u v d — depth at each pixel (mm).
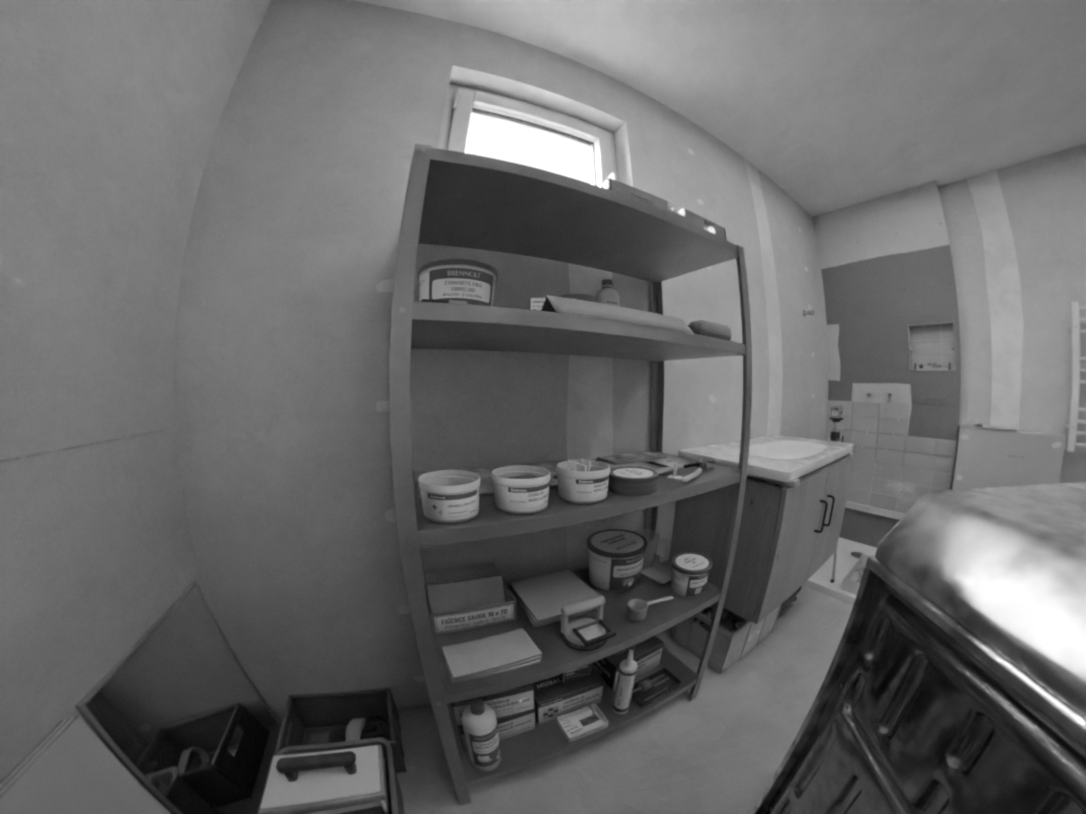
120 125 241
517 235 768
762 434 1495
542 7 704
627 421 1101
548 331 577
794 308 1649
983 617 123
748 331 784
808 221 1834
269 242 621
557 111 1031
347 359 740
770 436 1480
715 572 1018
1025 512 150
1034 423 767
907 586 217
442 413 851
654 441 1140
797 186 1575
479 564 907
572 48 892
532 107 963
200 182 505
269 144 575
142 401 420
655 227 690
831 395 1918
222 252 565
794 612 1202
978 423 1034
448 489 498
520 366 935
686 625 1138
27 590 150
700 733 694
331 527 730
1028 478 720
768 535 846
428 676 468
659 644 924
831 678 302
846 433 1798
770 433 1533
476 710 549
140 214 345
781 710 698
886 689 199
